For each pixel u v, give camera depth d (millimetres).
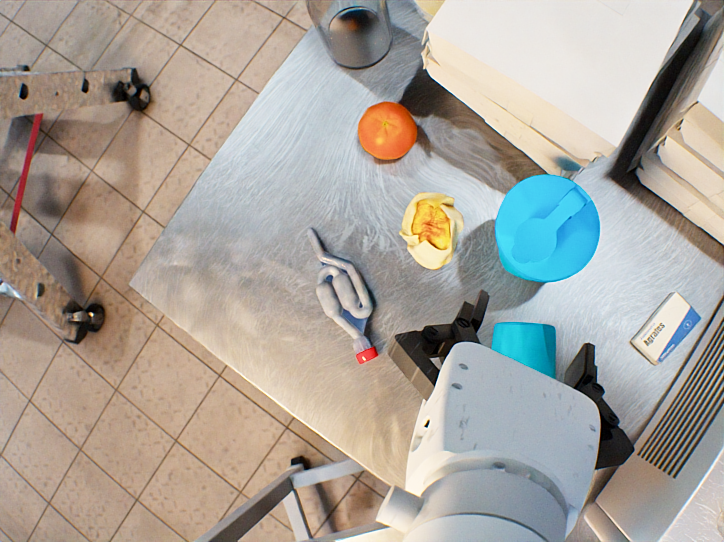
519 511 278
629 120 507
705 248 725
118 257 1772
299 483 1453
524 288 750
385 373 761
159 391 1726
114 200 1788
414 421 752
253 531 1663
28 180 1834
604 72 511
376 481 1636
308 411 768
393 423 755
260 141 803
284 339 779
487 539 263
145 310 1749
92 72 1546
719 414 534
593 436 362
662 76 748
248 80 1768
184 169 1768
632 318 731
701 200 651
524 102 539
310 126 796
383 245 774
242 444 1686
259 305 786
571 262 569
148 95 1764
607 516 634
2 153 1857
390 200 777
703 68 550
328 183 788
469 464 313
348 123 791
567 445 345
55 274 1795
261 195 797
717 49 508
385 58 792
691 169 604
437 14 525
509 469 308
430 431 339
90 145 1814
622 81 510
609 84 510
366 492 1637
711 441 516
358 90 793
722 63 492
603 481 719
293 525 1447
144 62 1816
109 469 1727
